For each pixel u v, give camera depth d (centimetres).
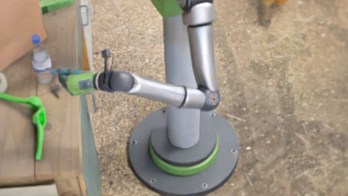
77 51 259.5
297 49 377.3
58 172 222.3
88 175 253.6
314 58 372.6
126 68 371.6
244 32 386.5
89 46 354.2
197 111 303.3
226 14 396.3
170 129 312.8
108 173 328.5
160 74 368.0
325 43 379.8
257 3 401.9
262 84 361.6
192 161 314.6
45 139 230.6
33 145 229.1
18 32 246.4
